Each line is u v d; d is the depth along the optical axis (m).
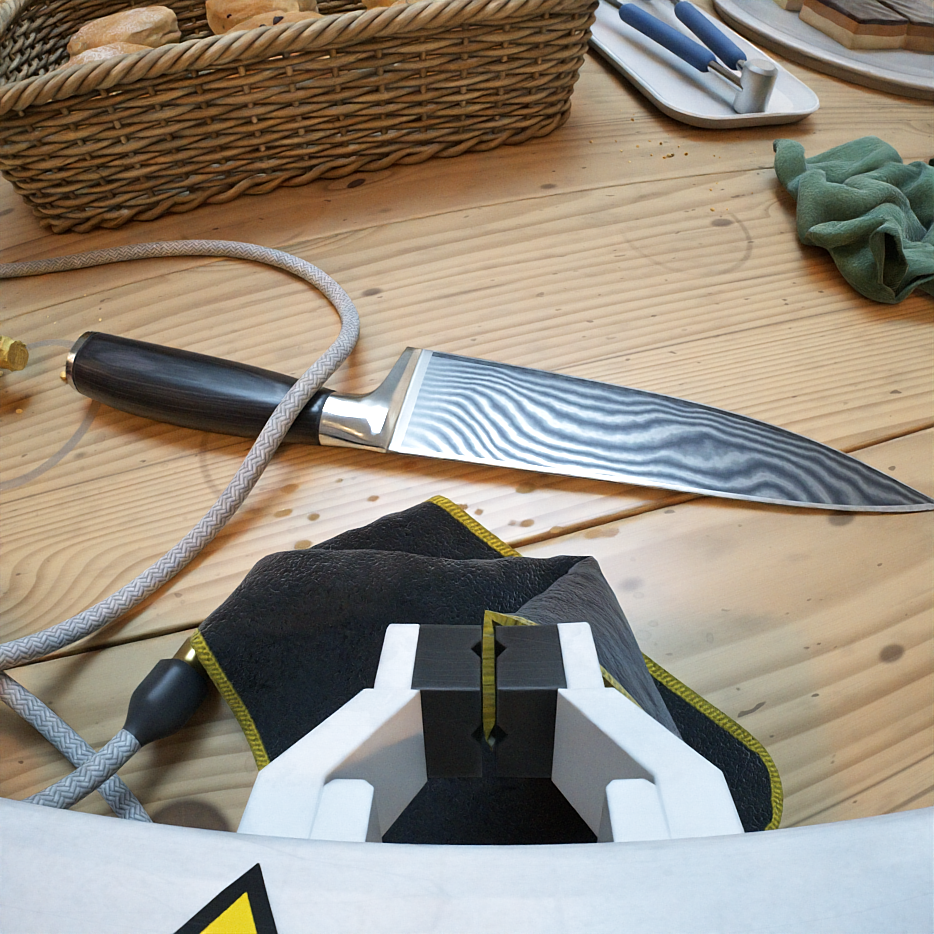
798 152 0.276
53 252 0.285
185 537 0.191
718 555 0.192
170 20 0.326
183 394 0.207
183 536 0.200
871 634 0.176
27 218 0.303
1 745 0.163
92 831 0.053
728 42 0.337
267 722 0.165
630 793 0.065
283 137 0.274
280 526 0.201
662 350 0.238
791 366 0.233
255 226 0.285
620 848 0.052
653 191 0.294
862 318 0.247
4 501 0.208
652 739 0.073
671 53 0.372
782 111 0.317
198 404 0.206
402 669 0.089
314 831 0.062
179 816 0.154
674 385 0.229
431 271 0.264
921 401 0.223
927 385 0.228
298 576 0.170
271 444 0.195
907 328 0.245
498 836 0.149
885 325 0.245
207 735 0.166
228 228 0.286
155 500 0.207
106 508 0.206
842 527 0.196
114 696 0.172
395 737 0.081
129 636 0.182
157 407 0.209
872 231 0.236
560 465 0.203
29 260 0.283
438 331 0.245
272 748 0.162
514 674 0.087
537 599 0.134
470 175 0.302
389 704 0.082
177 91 0.237
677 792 0.065
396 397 0.214
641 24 0.358
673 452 0.207
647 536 0.197
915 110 0.358
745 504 0.202
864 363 0.234
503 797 0.152
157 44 0.323
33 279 0.274
